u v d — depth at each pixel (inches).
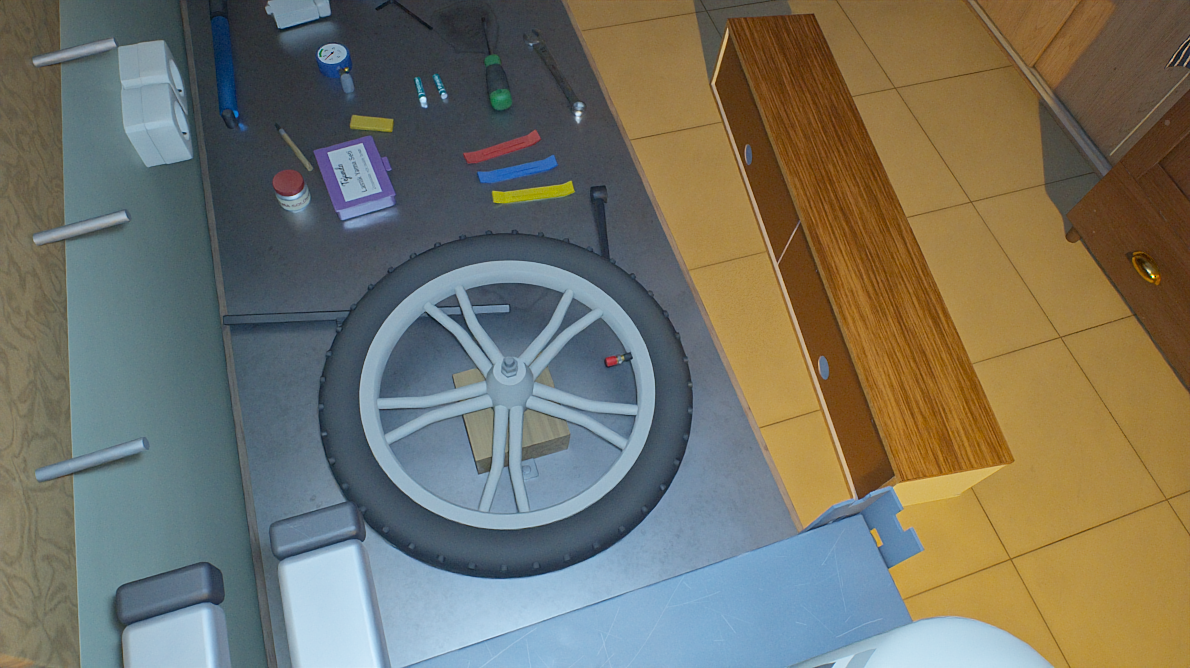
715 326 82.25
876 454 69.40
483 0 51.13
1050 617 70.90
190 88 46.51
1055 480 77.39
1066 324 86.42
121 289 26.62
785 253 83.33
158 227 32.82
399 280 35.39
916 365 70.35
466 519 30.94
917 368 70.21
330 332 38.87
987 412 68.73
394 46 48.47
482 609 33.38
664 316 35.99
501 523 30.99
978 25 109.22
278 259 40.57
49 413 17.85
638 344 35.34
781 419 77.87
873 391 68.71
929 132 98.46
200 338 35.02
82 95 27.50
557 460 36.81
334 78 46.79
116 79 32.04
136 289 28.14
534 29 49.92
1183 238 76.57
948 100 101.51
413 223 42.38
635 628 16.70
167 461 26.87
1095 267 90.62
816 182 79.46
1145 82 87.49
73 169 24.97
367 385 33.24
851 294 73.36
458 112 46.39
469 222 42.73
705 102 97.38
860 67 102.93
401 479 31.46
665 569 34.86
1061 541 74.43
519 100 47.26
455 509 31.09
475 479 36.02
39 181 20.43
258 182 42.74
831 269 74.51
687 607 17.00
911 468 65.58
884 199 79.21
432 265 36.02
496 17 50.48
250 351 38.01
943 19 109.13
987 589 71.61
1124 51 88.97
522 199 43.64
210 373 35.22
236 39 47.59
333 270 40.56
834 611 17.23
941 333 72.21
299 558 15.88
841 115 84.25
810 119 83.55
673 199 89.71
